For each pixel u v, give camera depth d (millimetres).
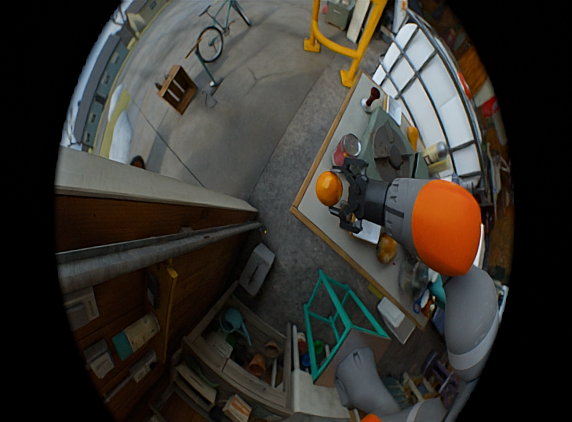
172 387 373
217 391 452
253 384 519
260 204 1317
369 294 1261
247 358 1145
